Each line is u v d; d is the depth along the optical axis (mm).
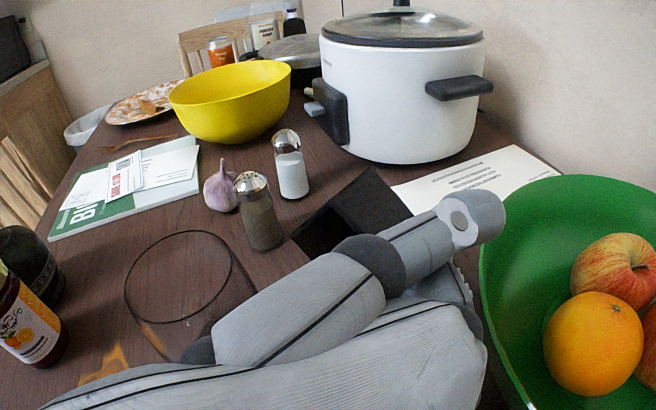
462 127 394
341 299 66
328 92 395
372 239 83
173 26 1427
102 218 397
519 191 246
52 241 379
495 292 239
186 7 1391
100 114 1446
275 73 568
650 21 223
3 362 233
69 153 1422
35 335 214
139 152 528
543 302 245
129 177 467
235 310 67
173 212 404
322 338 59
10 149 962
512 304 238
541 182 254
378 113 372
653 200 226
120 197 432
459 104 366
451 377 60
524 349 211
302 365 54
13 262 240
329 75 400
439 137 387
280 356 55
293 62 624
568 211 270
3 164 984
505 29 447
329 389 51
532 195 256
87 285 316
